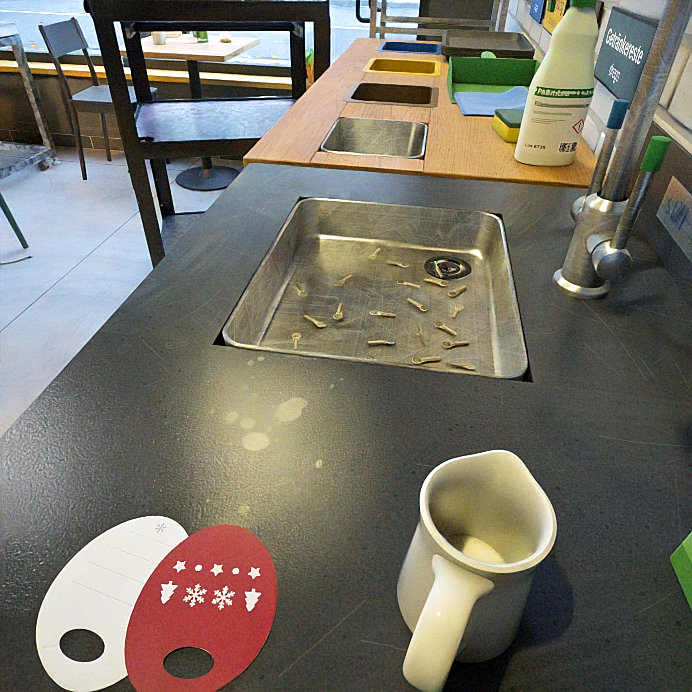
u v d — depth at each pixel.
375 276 0.620
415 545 0.235
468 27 2.836
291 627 0.255
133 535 0.291
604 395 0.391
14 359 1.844
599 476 0.332
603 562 0.286
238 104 2.077
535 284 0.516
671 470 0.337
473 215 0.650
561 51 0.702
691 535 0.269
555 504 0.314
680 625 0.260
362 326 0.540
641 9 0.722
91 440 0.345
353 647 0.248
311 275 0.619
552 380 0.403
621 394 0.393
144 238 2.592
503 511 0.248
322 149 0.827
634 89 0.693
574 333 0.452
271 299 0.565
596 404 0.383
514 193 0.701
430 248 0.678
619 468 0.337
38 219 2.733
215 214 0.627
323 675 0.239
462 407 0.378
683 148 0.547
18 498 0.309
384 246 0.681
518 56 1.376
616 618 0.262
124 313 0.460
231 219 0.617
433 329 0.539
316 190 0.693
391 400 0.382
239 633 0.251
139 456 0.336
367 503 0.312
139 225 2.705
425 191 0.699
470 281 0.616
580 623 0.260
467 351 0.511
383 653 0.247
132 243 2.548
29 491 0.313
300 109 1.013
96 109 2.906
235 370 0.404
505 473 0.241
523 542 0.240
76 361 0.408
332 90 1.144
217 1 1.461
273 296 0.571
